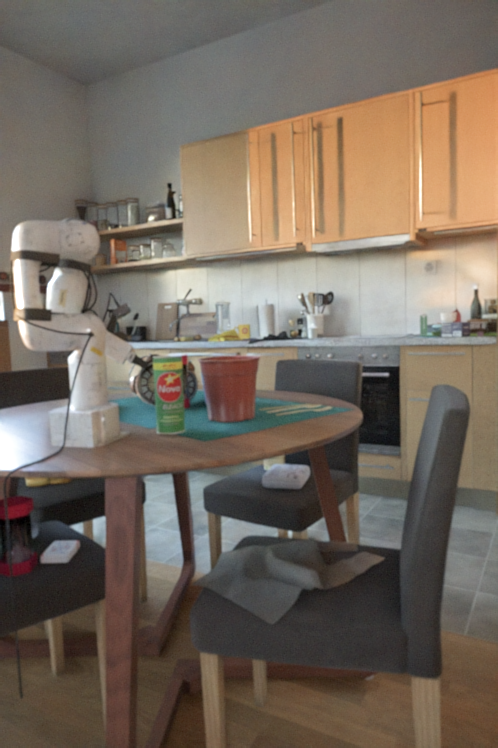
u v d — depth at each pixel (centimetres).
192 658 163.7
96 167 457.4
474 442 272.4
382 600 104.5
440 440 90.5
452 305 326.9
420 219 292.8
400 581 111.2
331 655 98.1
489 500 276.3
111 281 460.6
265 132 339.4
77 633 179.5
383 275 345.7
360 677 152.2
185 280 422.5
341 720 136.2
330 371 203.3
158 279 435.5
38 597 116.7
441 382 277.4
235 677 151.8
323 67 352.5
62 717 140.8
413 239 301.5
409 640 95.5
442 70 317.6
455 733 130.6
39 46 387.9
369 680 150.8
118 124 441.2
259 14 357.8
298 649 99.2
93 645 164.1
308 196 329.5
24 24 359.4
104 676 129.8
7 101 390.3
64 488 185.2
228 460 100.2
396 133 300.4
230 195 356.3
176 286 427.4
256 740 130.7
